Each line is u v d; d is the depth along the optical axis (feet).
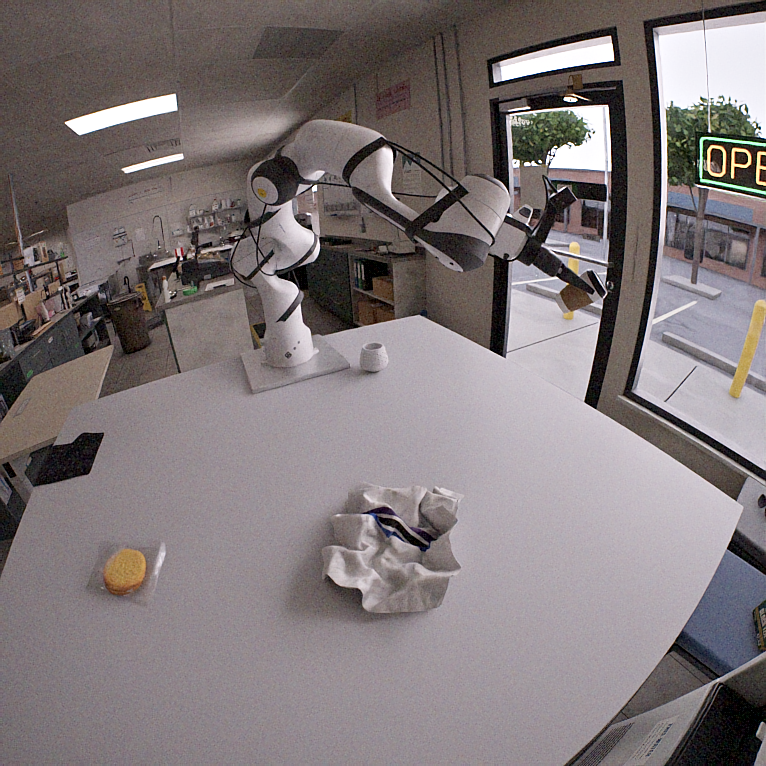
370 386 3.082
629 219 4.226
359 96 9.513
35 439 3.308
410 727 0.837
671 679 2.185
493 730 0.782
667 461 1.892
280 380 3.162
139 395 3.162
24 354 5.823
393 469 2.158
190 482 2.063
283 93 9.439
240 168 21.868
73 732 0.559
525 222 1.943
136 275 21.274
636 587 1.186
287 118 12.905
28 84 3.030
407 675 1.042
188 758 0.632
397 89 7.797
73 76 3.668
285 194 1.980
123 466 2.169
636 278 4.502
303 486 2.052
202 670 0.996
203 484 2.052
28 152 5.878
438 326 4.303
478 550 1.579
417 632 1.219
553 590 1.302
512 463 2.117
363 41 6.023
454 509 1.696
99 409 2.936
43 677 0.707
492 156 6.222
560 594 1.274
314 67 7.483
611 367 5.453
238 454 2.327
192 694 0.885
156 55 4.414
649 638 0.935
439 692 0.961
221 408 2.874
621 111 3.427
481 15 4.406
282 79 8.052
